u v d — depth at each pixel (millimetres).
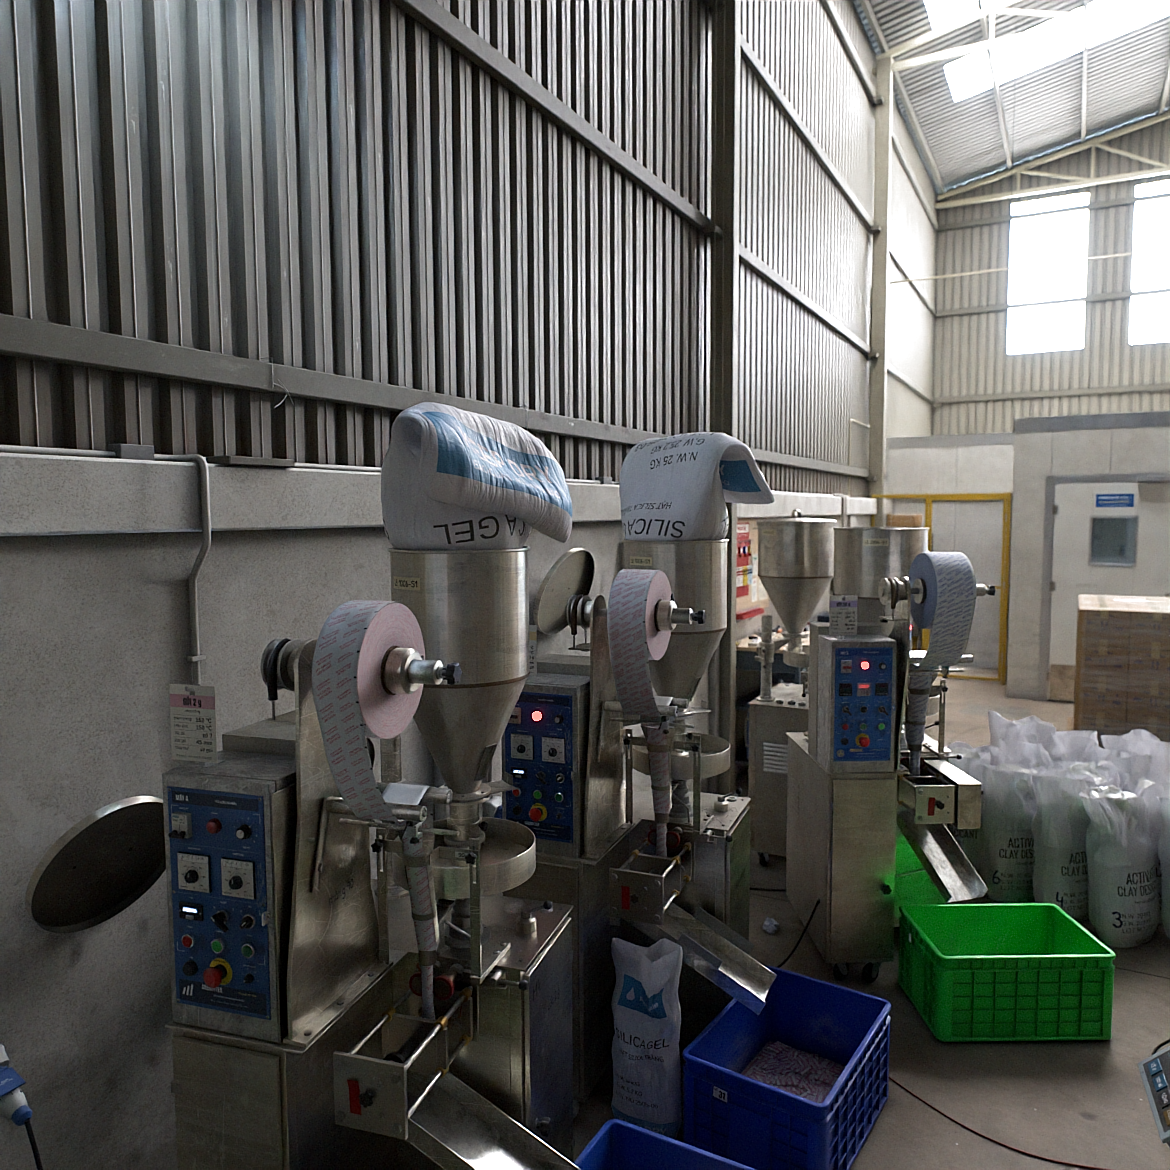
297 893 1694
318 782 1752
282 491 2474
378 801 1662
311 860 1735
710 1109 2472
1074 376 13328
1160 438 8007
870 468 9895
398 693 1666
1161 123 12621
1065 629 8470
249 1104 1703
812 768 3604
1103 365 13143
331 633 1597
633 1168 2220
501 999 1987
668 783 2761
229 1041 1724
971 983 3065
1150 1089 1726
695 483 2838
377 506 2813
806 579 4540
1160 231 12705
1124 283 12972
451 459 1857
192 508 2224
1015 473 8578
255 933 1683
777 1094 2351
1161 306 12757
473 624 2008
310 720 1723
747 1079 2403
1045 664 8571
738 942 2797
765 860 4619
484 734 2098
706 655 2952
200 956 1726
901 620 3278
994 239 13700
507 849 2187
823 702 3450
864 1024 2820
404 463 1975
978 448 10269
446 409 1947
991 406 13886
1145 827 3804
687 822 2873
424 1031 1865
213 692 1710
